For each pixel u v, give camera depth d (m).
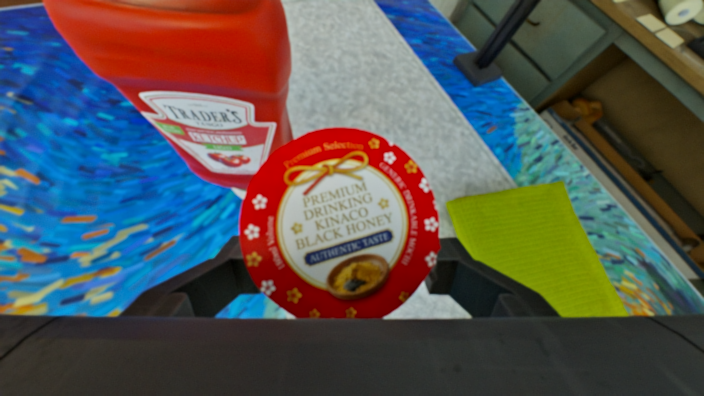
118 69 0.089
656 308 0.258
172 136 0.135
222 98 0.107
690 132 0.856
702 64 0.512
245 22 0.082
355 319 0.052
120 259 0.189
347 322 0.051
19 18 0.264
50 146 0.214
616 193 0.797
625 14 0.551
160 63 0.086
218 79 0.095
